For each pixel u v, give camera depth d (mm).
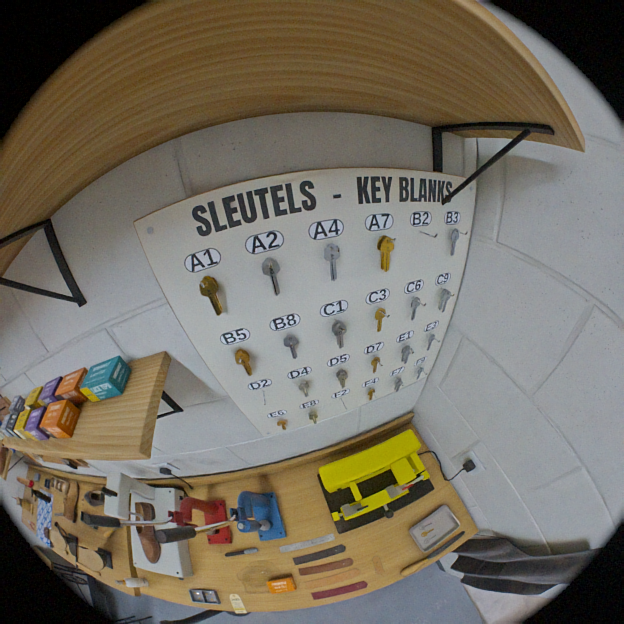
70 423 144
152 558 251
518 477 264
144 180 150
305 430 577
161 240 187
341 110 163
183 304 240
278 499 593
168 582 214
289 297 287
